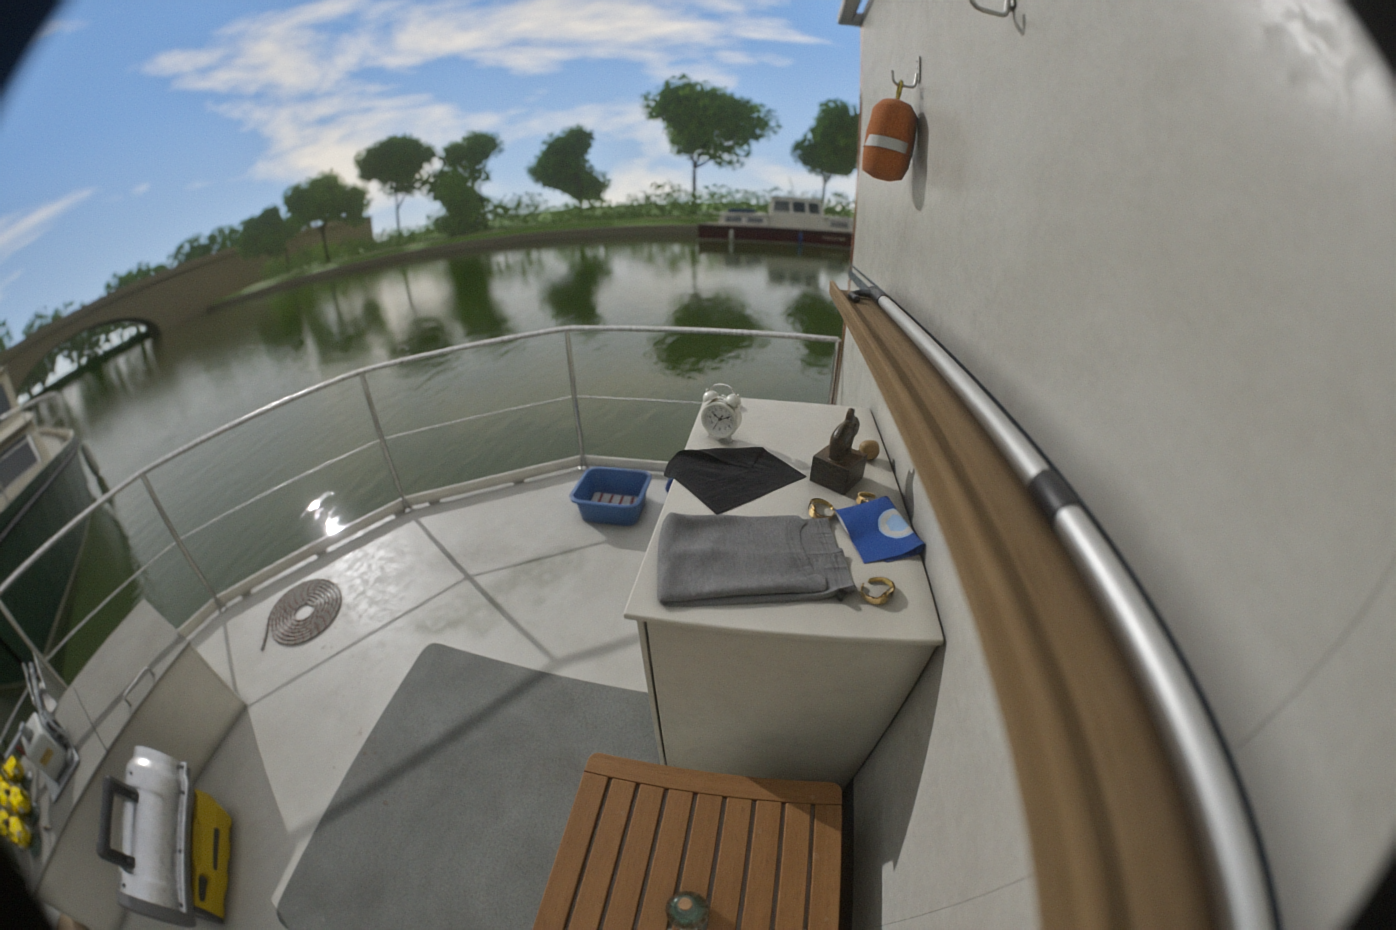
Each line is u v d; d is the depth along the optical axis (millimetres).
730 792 685
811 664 668
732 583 678
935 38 564
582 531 1944
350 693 1160
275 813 735
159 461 1002
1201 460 189
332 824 776
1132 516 258
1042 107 323
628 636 1479
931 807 493
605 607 1586
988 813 357
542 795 989
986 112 454
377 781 929
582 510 1957
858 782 859
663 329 1928
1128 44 165
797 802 664
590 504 1899
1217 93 106
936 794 492
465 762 1040
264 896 510
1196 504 192
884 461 1012
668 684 755
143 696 594
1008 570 271
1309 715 70
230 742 864
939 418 471
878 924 502
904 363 628
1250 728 107
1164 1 104
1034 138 356
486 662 1348
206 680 854
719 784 699
